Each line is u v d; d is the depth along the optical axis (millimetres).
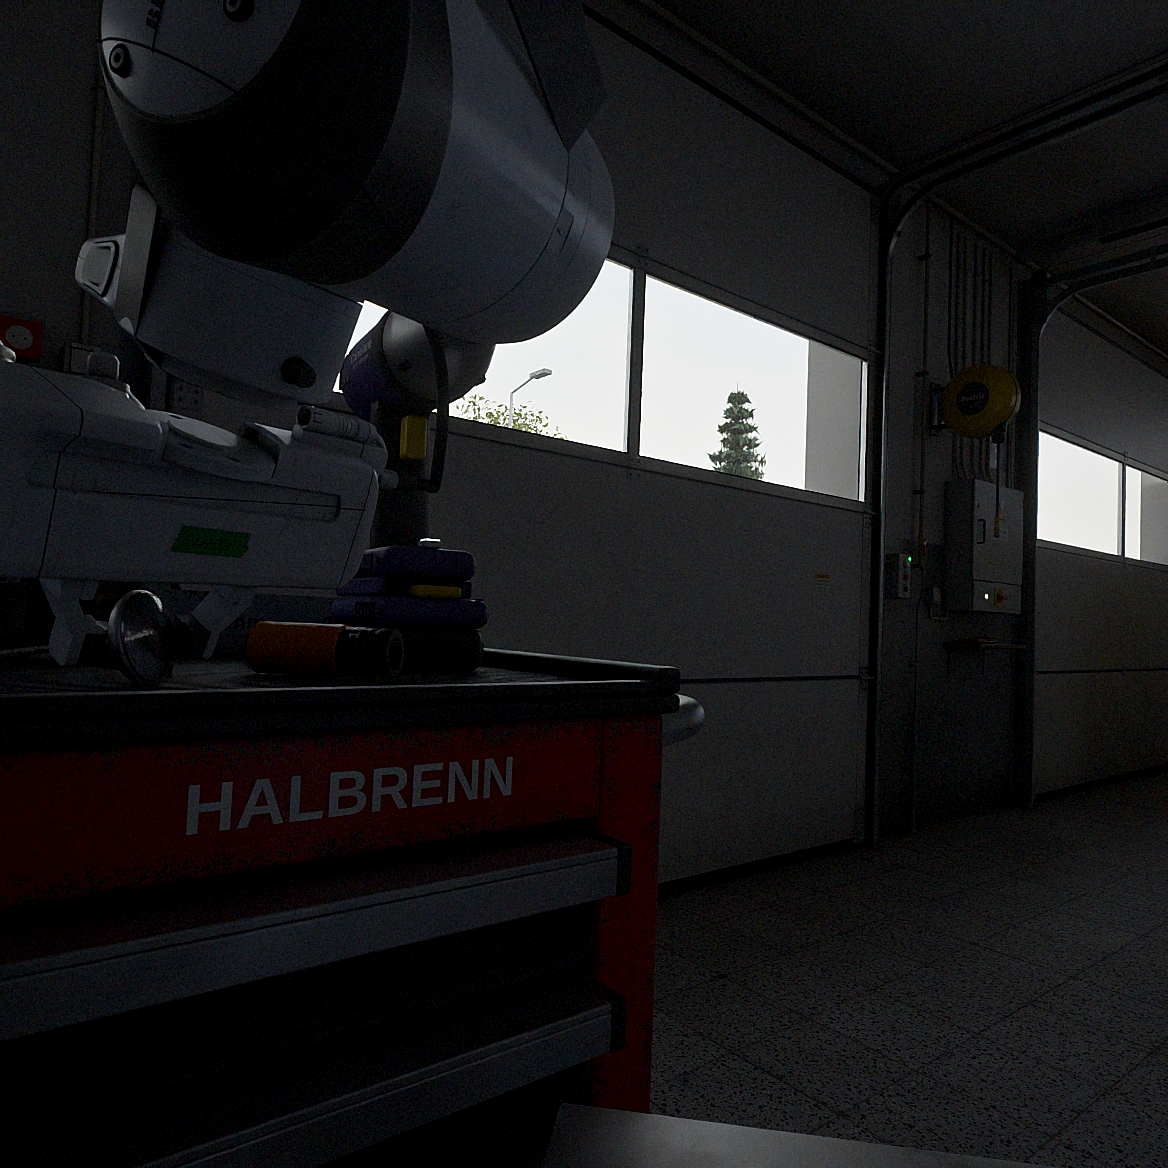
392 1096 348
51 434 292
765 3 3087
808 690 3581
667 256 3064
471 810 411
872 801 3860
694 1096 1774
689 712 558
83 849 306
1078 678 5395
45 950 276
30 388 293
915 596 4251
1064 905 3130
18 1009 266
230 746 339
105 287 346
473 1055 372
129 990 286
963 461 4538
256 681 435
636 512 2956
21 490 299
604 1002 425
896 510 4145
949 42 3253
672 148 3085
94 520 325
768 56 3374
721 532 3238
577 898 410
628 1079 473
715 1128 326
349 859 542
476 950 408
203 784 333
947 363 4476
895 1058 1964
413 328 522
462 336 316
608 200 303
